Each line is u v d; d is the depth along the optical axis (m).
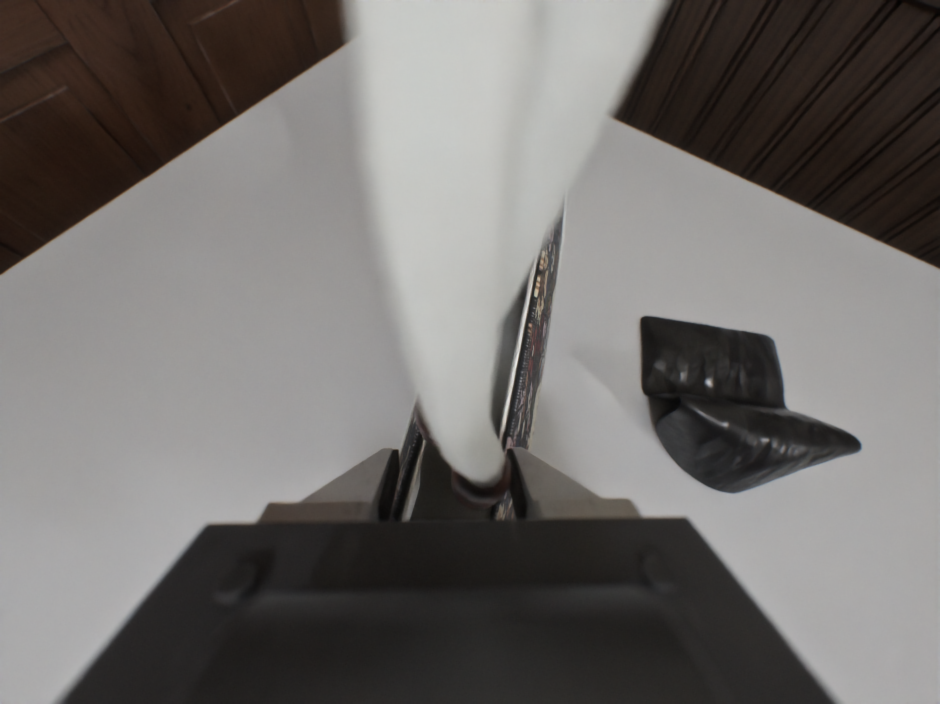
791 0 0.418
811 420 0.293
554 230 0.208
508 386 0.154
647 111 0.585
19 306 0.361
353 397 0.340
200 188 0.429
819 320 0.394
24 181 0.425
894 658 0.279
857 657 0.278
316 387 0.342
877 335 0.390
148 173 0.522
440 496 0.306
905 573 0.302
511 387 0.146
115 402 0.329
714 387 0.355
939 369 0.377
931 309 0.406
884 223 0.516
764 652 0.052
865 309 0.402
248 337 0.359
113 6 0.405
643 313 0.388
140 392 0.333
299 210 0.423
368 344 0.361
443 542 0.070
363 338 0.363
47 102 0.406
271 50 0.560
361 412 0.335
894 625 0.287
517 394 0.145
